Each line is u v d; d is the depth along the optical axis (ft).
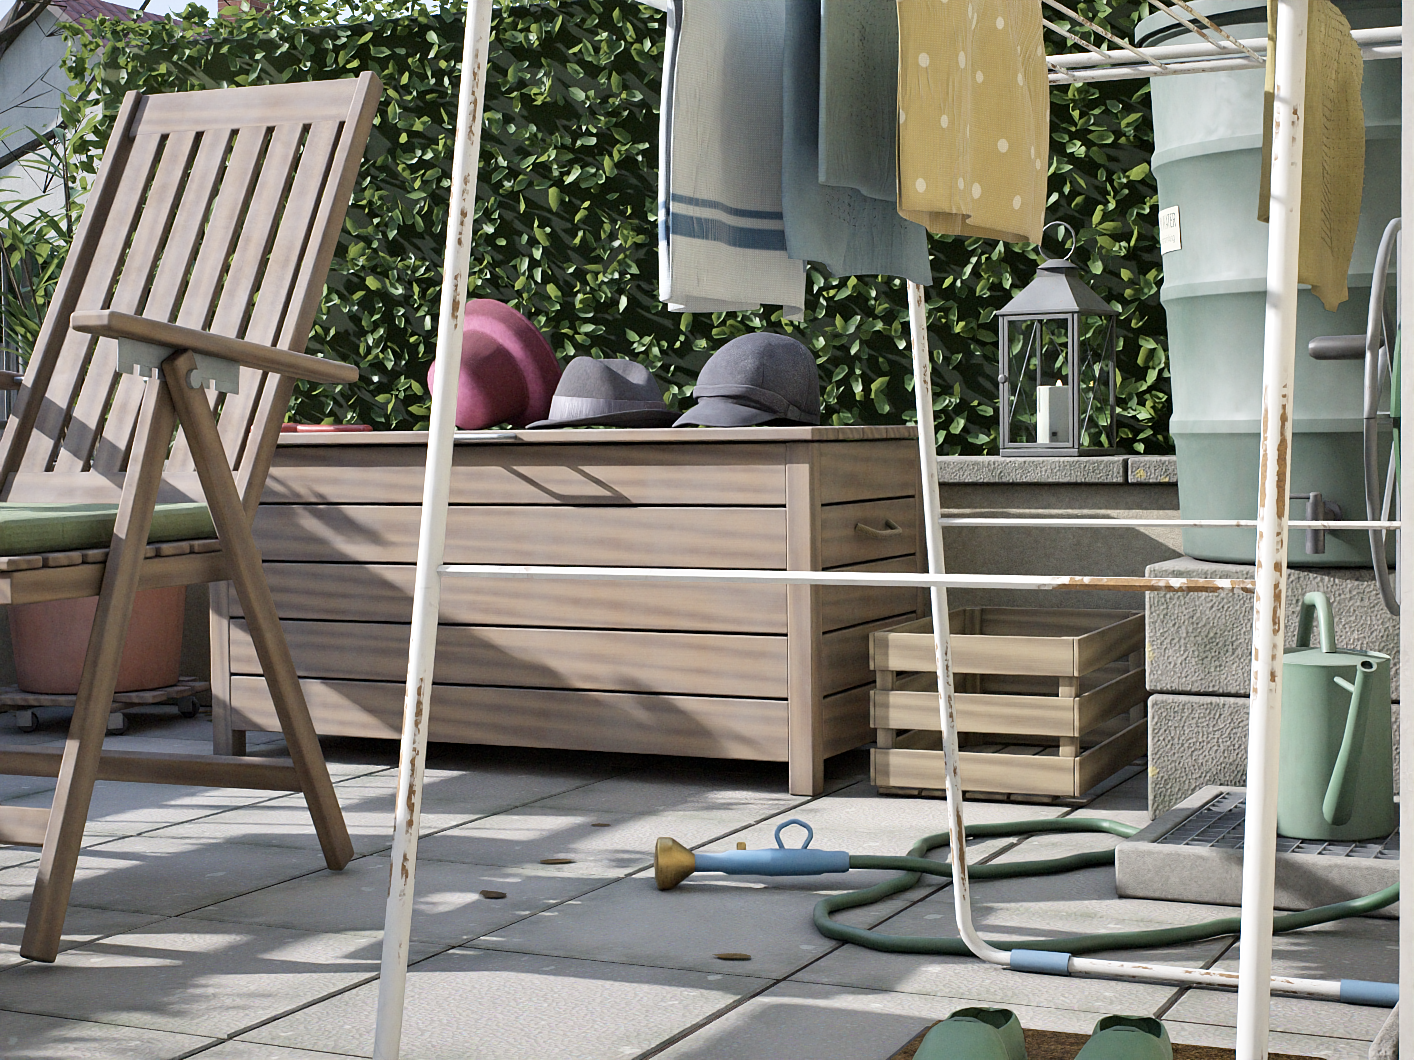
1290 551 9.863
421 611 4.535
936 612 7.249
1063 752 10.601
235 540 8.497
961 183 4.748
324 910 8.540
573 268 14.815
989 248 13.762
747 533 11.083
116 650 7.959
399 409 15.658
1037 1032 6.516
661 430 11.184
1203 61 6.591
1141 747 11.790
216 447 8.377
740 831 10.144
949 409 13.923
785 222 4.924
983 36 4.953
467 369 12.616
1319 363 9.701
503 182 15.093
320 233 9.553
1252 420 9.894
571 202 14.994
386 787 11.464
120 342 7.952
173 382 8.184
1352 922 8.132
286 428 14.919
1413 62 2.722
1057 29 6.202
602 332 14.941
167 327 8.057
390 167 15.593
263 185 9.855
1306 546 9.507
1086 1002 7.053
